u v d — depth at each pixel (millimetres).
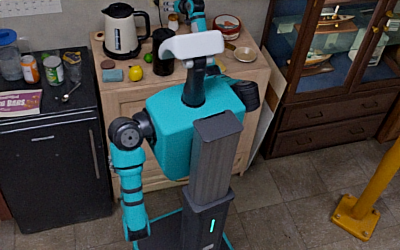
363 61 2221
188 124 1273
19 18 1944
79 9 2001
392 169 2078
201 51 1186
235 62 2009
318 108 2417
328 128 2599
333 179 2681
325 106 2423
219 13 2259
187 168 1422
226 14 2172
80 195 2127
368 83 2387
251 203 2509
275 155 2646
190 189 1422
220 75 1687
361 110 2564
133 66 1828
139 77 1828
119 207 2421
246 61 1983
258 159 2746
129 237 1382
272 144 2586
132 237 1386
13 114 1743
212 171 1298
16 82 1882
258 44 2504
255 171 2676
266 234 2375
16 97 1811
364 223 2438
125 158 1309
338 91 2356
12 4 1882
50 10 1956
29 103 1785
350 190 2632
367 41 2128
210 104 1340
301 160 2769
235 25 2108
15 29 1977
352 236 2409
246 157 2469
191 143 1332
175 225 2084
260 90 2080
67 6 1972
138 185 1352
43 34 2038
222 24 2105
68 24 2040
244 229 2386
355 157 2824
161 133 1259
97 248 2240
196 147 1249
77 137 1825
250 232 2376
